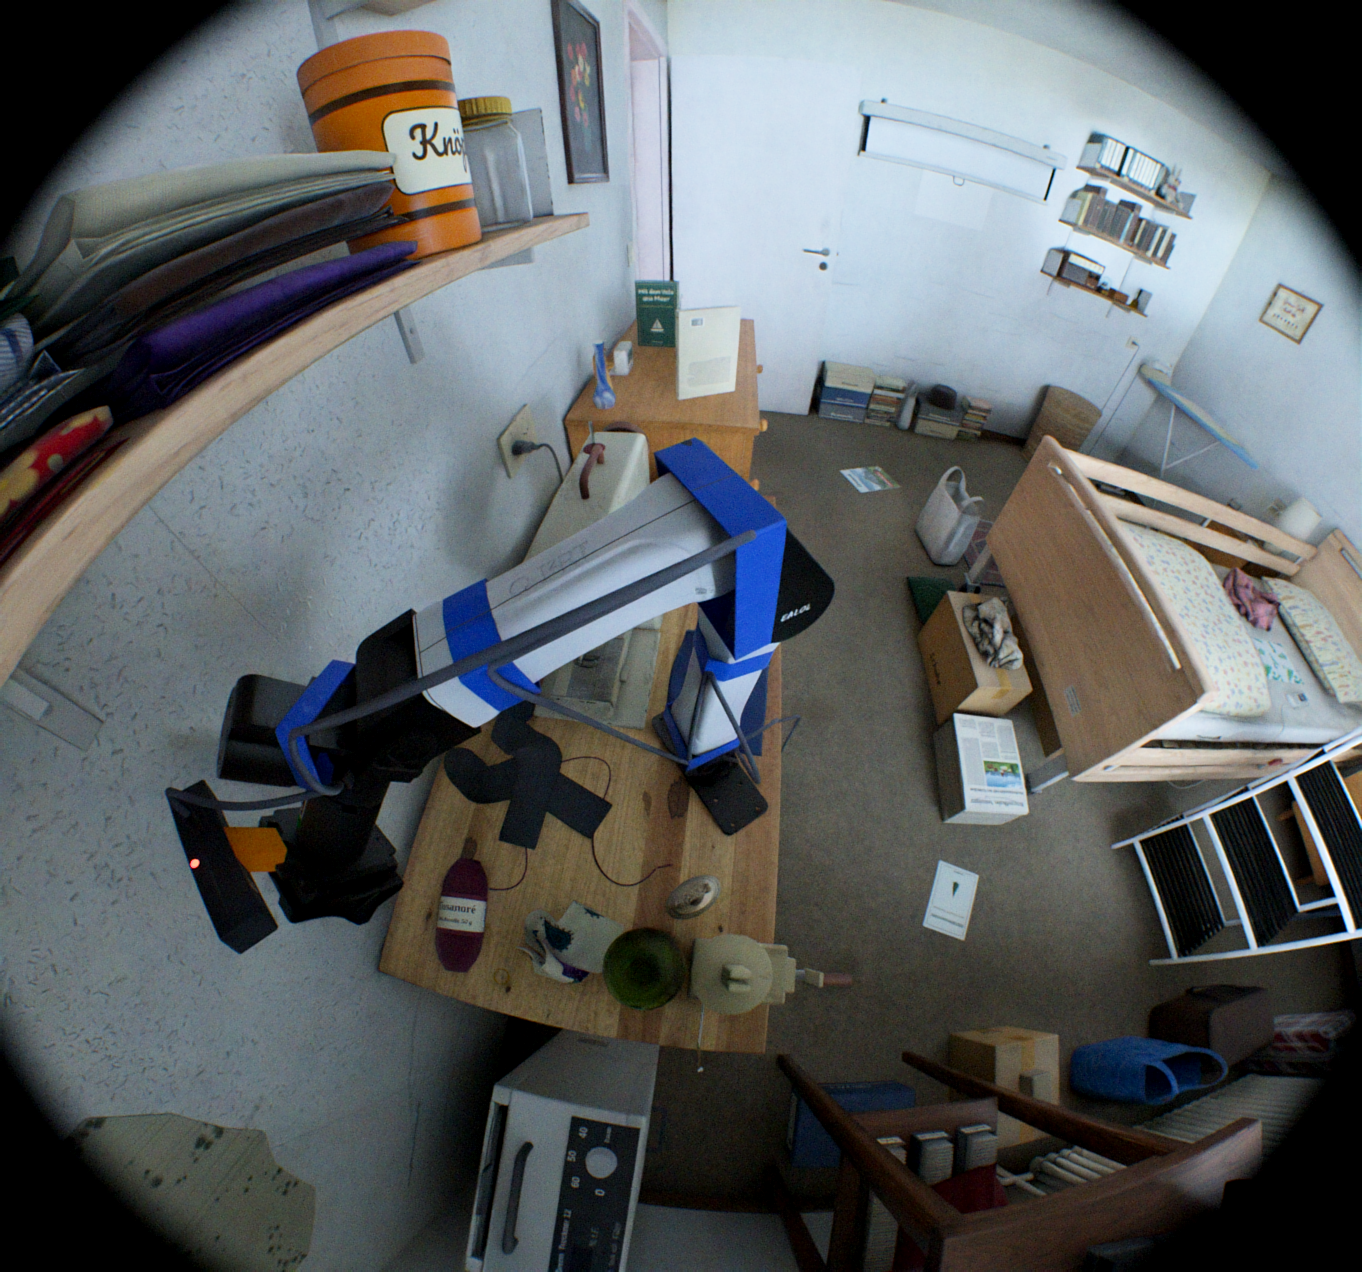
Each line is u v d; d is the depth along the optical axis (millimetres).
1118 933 956
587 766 613
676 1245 503
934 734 1408
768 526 199
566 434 1051
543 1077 557
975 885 1118
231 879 180
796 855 1213
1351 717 752
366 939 458
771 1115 807
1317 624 876
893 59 1053
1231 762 841
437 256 219
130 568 194
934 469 2376
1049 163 1192
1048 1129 372
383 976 482
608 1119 466
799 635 1666
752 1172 718
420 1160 471
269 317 139
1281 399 1097
